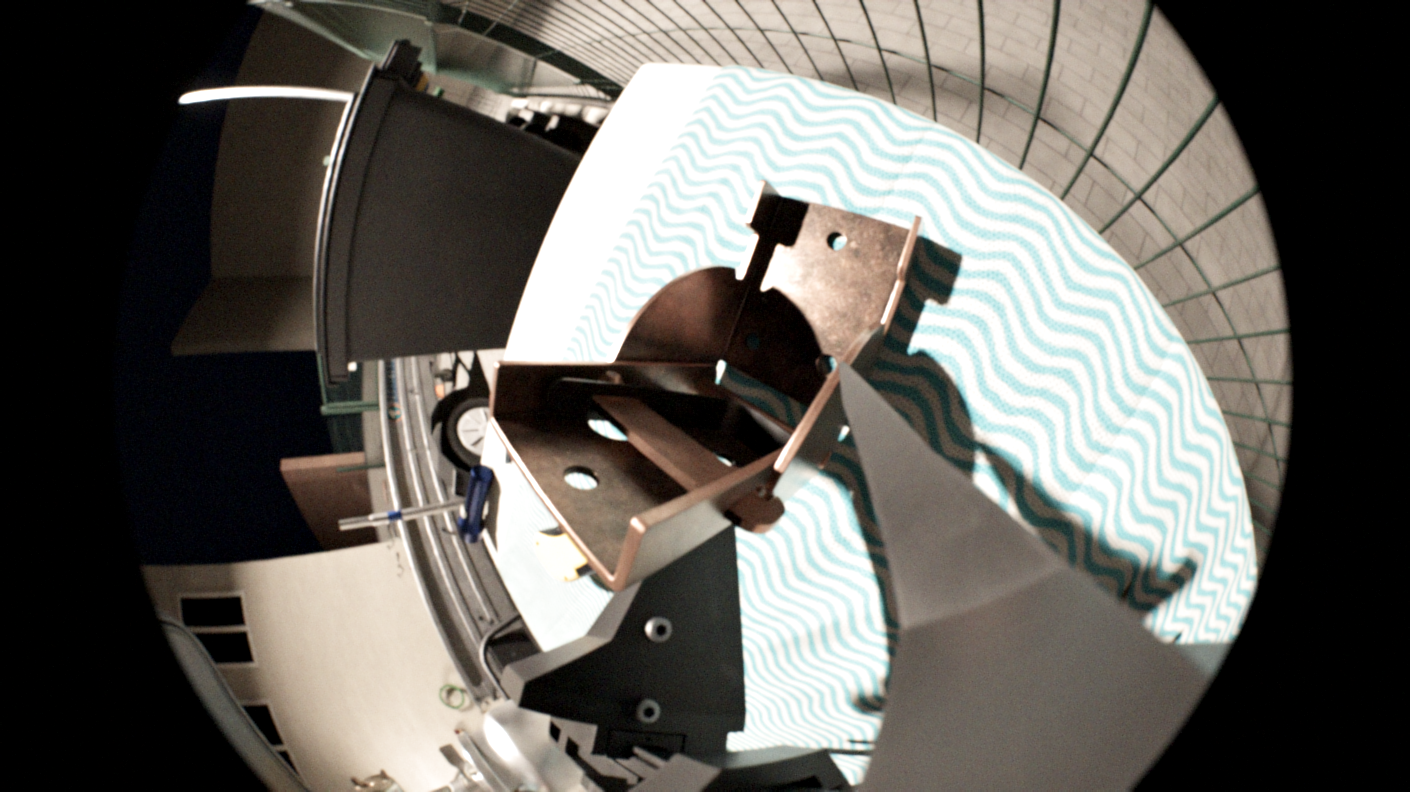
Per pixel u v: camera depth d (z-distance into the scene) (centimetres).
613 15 143.0
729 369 14.7
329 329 39.8
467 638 88.4
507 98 261.4
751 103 13.0
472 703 213.9
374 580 246.7
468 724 187.9
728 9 90.5
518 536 31.0
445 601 94.4
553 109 154.5
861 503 11.4
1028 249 7.2
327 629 149.9
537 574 29.1
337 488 323.8
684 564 7.7
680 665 6.2
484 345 77.4
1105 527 5.2
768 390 13.7
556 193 65.0
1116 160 25.1
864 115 9.9
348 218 32.6
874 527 11.1
